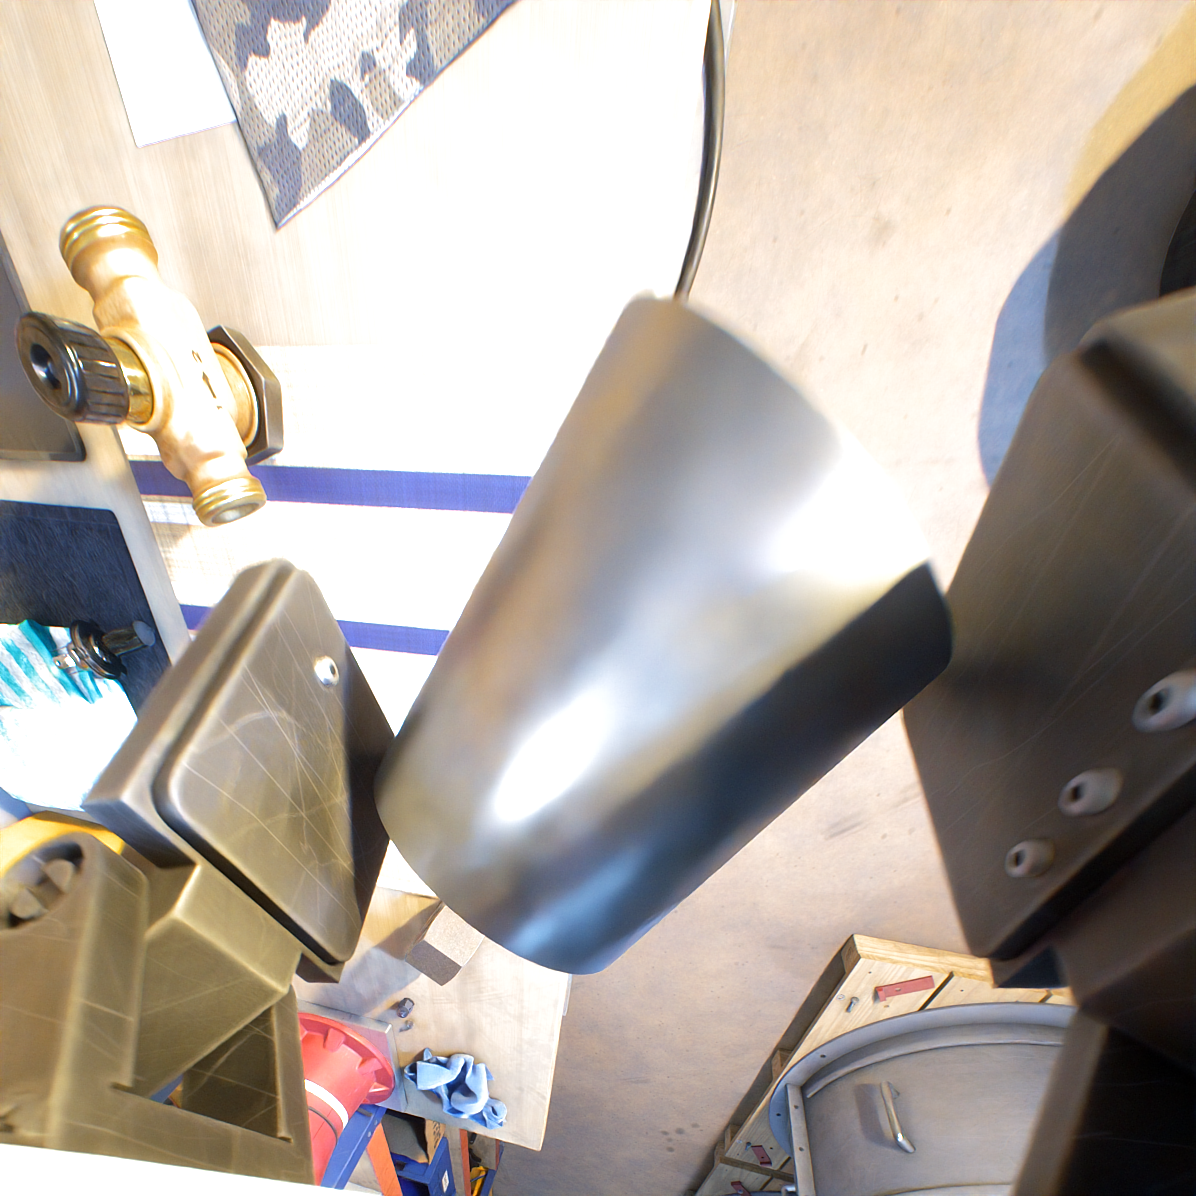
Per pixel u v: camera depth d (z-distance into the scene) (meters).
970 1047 1.285
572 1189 2.914
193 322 0.261
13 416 0.347
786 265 0.728
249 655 0.051
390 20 0.213
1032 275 0.681
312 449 0.316
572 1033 1.993
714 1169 2.167
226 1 0.221
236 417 0.285
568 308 0.253
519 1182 3.051
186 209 0.266
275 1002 0.060
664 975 1.667
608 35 0.204
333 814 0.064
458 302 0.261
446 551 0.332
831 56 0.623
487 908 0.060
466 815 0.056
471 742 0.053
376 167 0.241
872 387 0.778
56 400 0.224
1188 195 0.619
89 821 0.609
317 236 0.260
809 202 0.691
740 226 0.718
